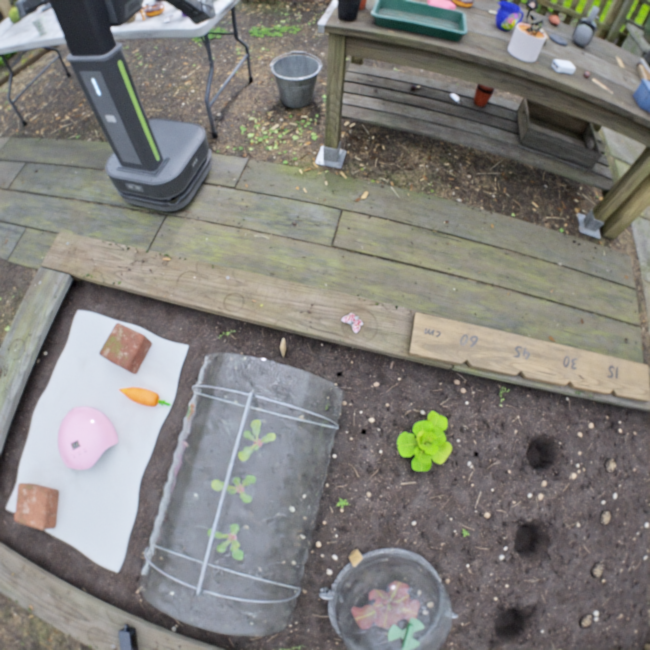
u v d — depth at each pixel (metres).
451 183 1.999
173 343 1.002
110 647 0.617
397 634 0.567
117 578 0.748
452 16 1.339
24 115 2.260
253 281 1.007
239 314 0.968
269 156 2.038
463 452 0.909
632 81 1.324
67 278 0.999
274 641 0.711
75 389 0.936
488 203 1.955
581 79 1.254
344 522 0.837
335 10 1.351
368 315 0.977
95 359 0.973
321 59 2.473
